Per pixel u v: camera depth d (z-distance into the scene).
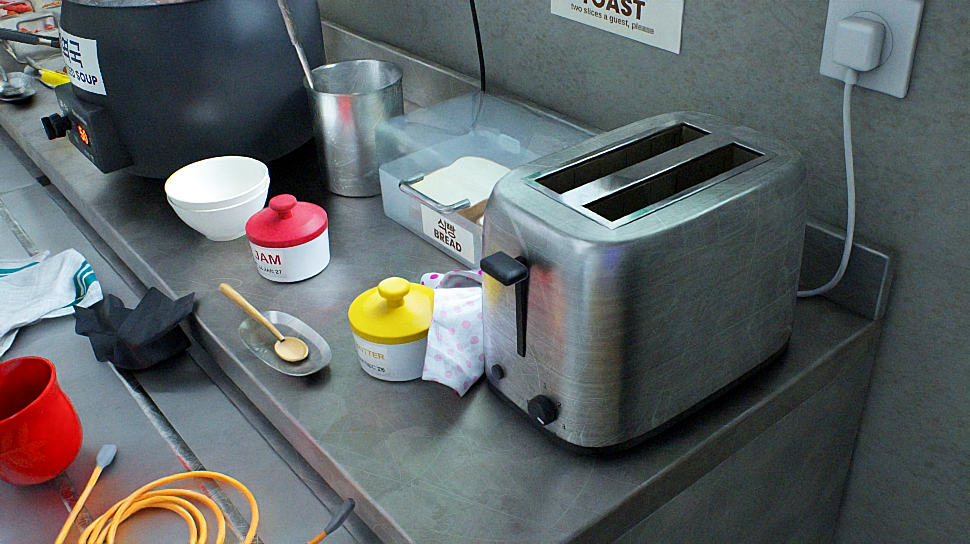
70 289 1.099
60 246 1.216
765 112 0.952
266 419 0.905
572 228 0.683
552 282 0.692
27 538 0.781
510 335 0.765
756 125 0.968
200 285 1.017
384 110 1.127
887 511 1.018
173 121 1.141
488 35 1.275
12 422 0.775
